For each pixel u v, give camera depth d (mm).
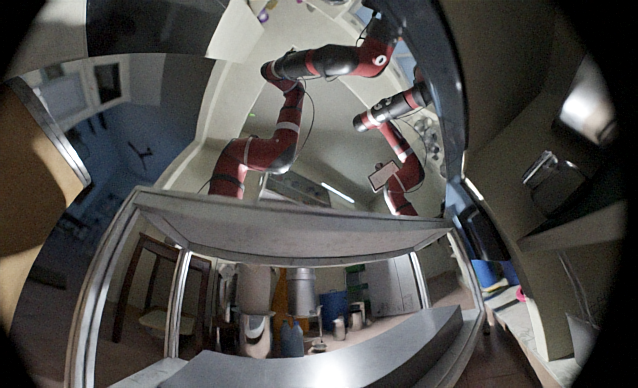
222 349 350
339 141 2486
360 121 528
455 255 738
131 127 1174
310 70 234
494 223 116
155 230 663
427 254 2039
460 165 190
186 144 2109
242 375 112
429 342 122
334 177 3284
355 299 1628
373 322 880
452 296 555
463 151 149
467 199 221
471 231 247
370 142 2459
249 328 448
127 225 124
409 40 63
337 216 266
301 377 130
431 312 273
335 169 3080
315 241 369
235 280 781
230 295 687
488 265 254
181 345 239
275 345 602
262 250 430
